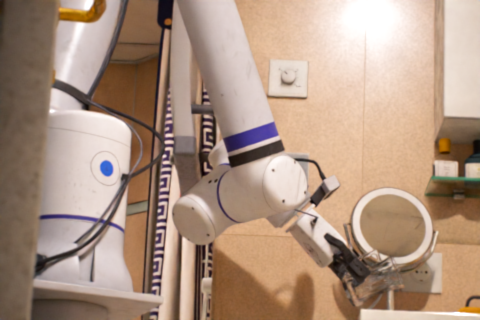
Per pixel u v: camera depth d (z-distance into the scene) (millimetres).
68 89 2392
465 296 2889
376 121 3003
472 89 2844
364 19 3074
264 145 2493
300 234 2690
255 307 2881
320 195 2723
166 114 4192
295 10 3080
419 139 2991
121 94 5215
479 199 2951
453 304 2884
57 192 2147
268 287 2894
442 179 2834
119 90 5220
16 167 838
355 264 2665
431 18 3075
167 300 3948
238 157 2504
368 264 2793
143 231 4986
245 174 2505
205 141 4150
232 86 2492
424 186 2959
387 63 3043
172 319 3958
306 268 2906
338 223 2935
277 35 3062
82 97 2407
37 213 833
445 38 2878
